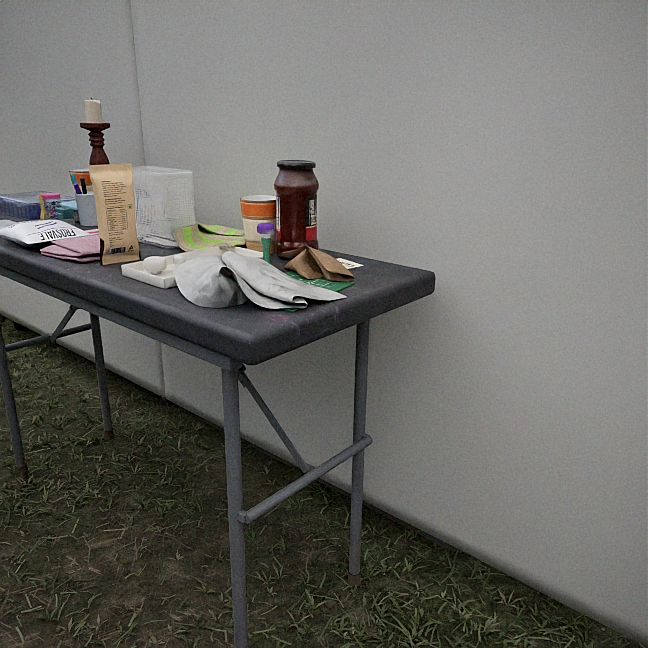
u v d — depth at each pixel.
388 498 1.392
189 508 1.615
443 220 1.116
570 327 1.014
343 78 1.187
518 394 1.109
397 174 1.161
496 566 1.240
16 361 2.521
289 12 1.232
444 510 1.291
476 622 1.274
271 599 1.324
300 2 1.208
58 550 1.463
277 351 0.810
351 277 1.015
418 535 1.527
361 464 1.256
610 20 0.865
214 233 1.318
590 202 0.942
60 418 2.066
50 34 1.838
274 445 1.625
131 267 1.046
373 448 1.382
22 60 1.992
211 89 1.440
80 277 1.033
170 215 1.206
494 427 1.160
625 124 0.883
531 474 1.133
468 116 1.039
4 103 2.152
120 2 1.582
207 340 0.828
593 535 1.081
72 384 2.321
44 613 1.284
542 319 1.041
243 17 1.316
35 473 1.763
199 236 1.267
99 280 1.006
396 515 1.390
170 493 1.679
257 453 1.876
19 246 1.232
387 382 1.304
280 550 1.469
